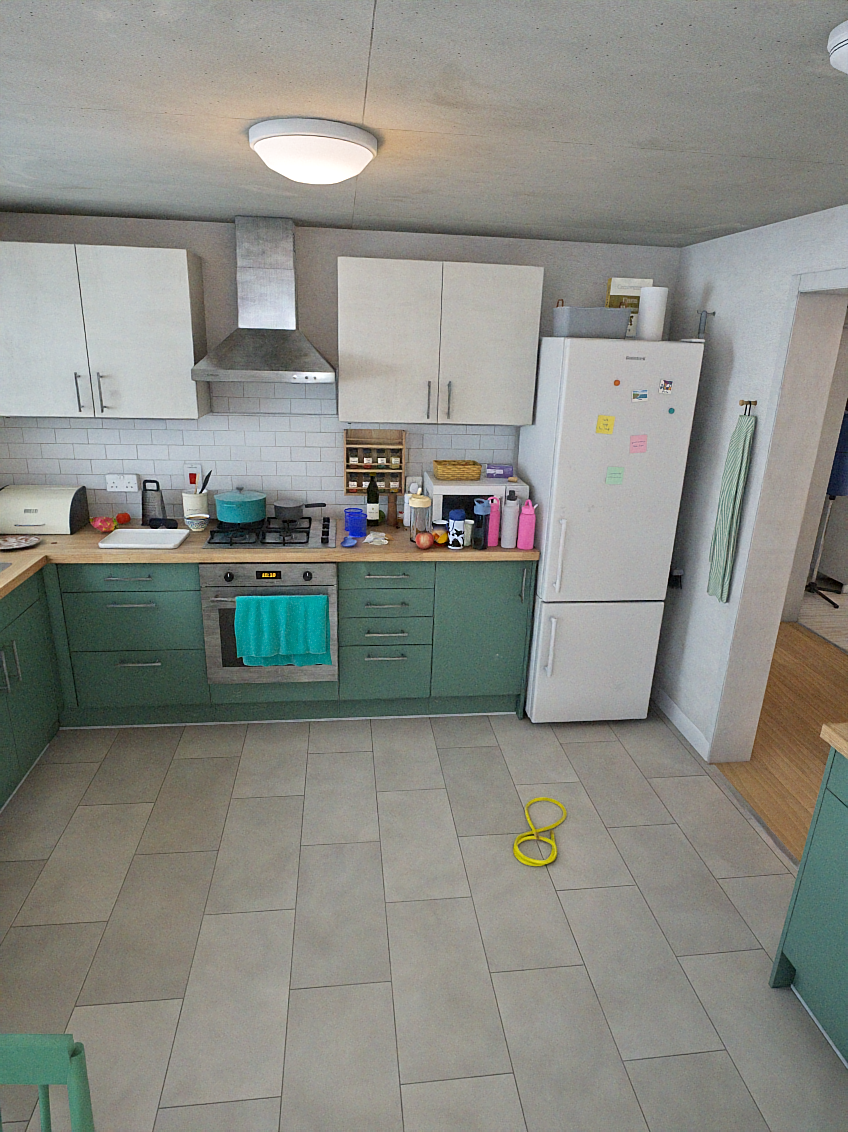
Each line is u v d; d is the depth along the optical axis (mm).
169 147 1851
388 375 3066
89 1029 1834
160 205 2700
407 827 2650
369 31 1114
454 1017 1905
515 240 3246
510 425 3257
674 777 3016
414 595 3146
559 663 3242
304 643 3044
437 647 3247
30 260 2748
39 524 3098
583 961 2096
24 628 2727
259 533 3180
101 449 3313
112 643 3043
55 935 2118
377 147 1789
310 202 2548
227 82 1360
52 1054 926
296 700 3247
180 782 2868
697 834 2664
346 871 2419
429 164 1944
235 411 3333
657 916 2270
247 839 2557
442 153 1825
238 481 3444
